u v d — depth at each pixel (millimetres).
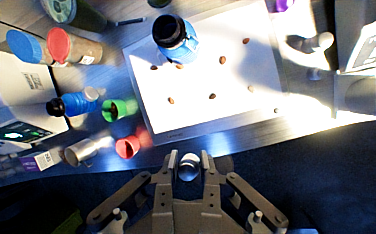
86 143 463
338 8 246
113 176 1762
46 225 1945
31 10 398
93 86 435
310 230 1159
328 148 1136
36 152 602
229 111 345
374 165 1088
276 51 291
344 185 1180
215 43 315
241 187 98
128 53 363
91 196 2032
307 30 280
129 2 348
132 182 102
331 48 277
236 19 292
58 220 1997
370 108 243
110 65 405
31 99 391
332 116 310
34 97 399
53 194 2347
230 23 297
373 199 1160
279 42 302
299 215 1357
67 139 530
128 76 400
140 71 366
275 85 309
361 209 1203
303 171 1237
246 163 1340
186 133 381
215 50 319
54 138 554
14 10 393
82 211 2245
